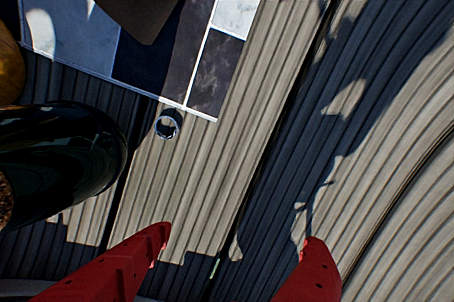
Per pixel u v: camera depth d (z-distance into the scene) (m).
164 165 0.234
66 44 0.211
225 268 0.258
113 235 0.259
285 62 0.201
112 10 0.198
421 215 0.225
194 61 0.205
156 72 0.210
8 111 0.144
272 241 0.245
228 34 0.198
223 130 0.220
